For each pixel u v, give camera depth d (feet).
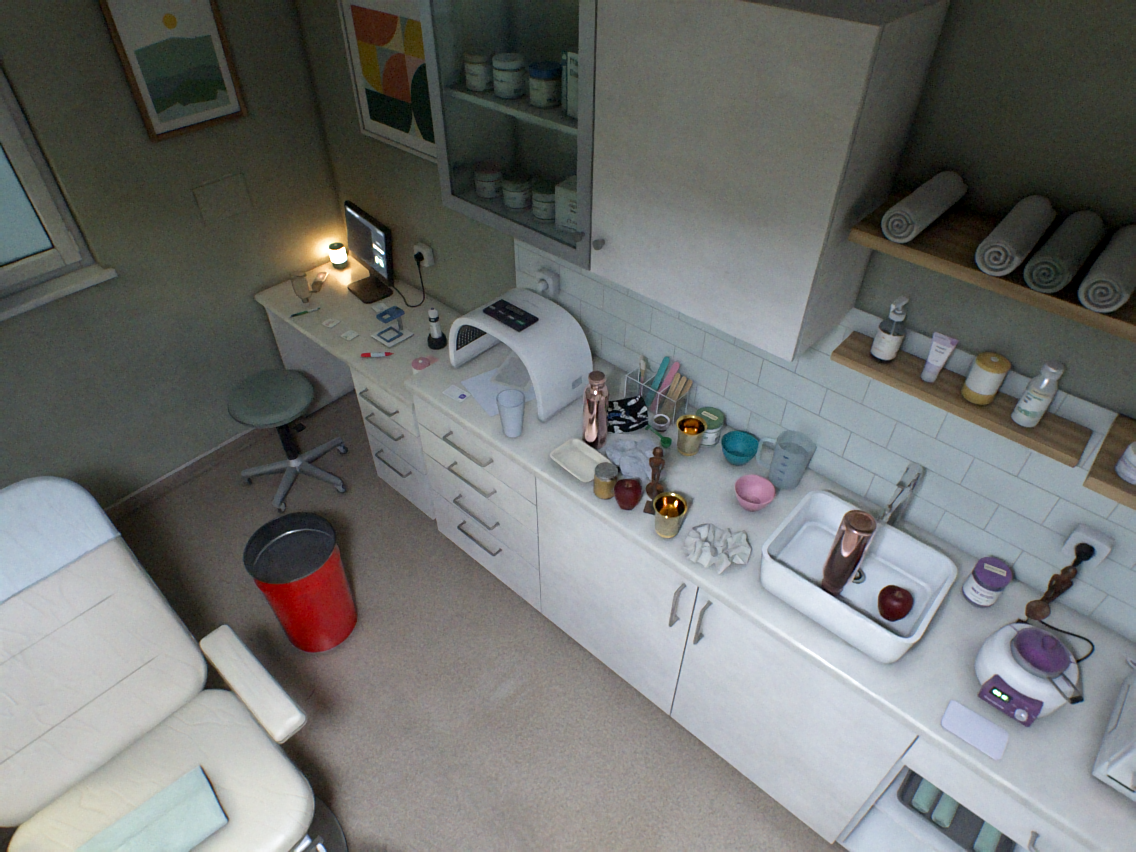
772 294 4.990
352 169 9.937
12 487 5.617
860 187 4.566
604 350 8.158
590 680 8.443
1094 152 4.160
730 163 4.687
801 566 5.987
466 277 9.372
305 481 10.833
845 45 3.835
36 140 7.725
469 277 9.325
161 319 9.443
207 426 10.733
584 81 5.144
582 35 4.951
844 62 3.883
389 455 9.883
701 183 4.921
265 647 8.739
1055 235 4.115
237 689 5.679
